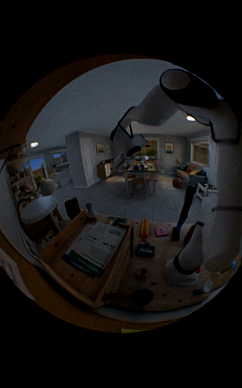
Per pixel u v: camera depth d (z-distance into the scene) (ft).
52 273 0.379
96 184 12.494
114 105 4.101
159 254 1.207
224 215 0.224
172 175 14.211
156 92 0.341
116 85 1.860
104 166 12.604
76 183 11.828
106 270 0.620
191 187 1.016
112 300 0.490
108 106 4.161
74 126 6.593
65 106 2.673
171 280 0.675
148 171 7.112
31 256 0.501
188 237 1.144
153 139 13.700
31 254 0.527
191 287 0.391
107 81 1.466
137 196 8.236
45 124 3.551
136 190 9.473
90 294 0.353
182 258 0.626
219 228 0.236
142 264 1.096
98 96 2.705
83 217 1.290
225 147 0.167
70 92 1.578
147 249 1.298
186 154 12.519
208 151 5.918
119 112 5.379
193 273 0.493
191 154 10.644
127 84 1.786
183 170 11.955
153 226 1.863
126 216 5.826
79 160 9.874
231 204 0.183
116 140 1.284
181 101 0.210
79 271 0.575
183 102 0.208
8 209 0.635
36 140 5.354
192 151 10.327
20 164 2.875
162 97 0.356
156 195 8.069
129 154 1.346
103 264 0.673
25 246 0.543
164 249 1.276
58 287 0.296
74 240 0.956
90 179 11.914
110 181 13.146
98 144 12.446
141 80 1.361
